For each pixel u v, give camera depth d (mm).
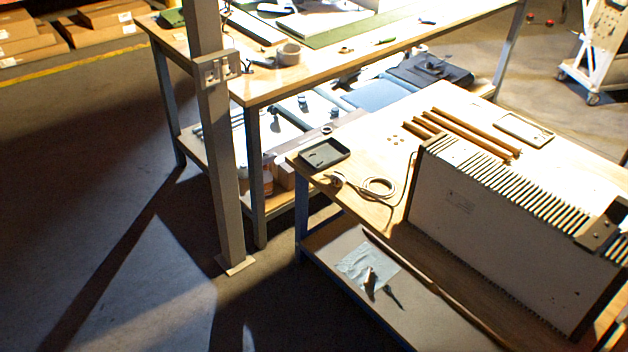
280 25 2016
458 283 1285
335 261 1888
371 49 1869
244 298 1952
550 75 3539
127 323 1849
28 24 3335
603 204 1519
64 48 3574
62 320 1851
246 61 1761
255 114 1665
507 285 1239
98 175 2522
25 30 3343
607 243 1011
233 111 2640
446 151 1248
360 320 1888
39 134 2790
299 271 2067
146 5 3837
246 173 2188
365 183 1583
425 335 1646
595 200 1533
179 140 2423
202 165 2297
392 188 1559
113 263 2073
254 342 1802
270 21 2047
